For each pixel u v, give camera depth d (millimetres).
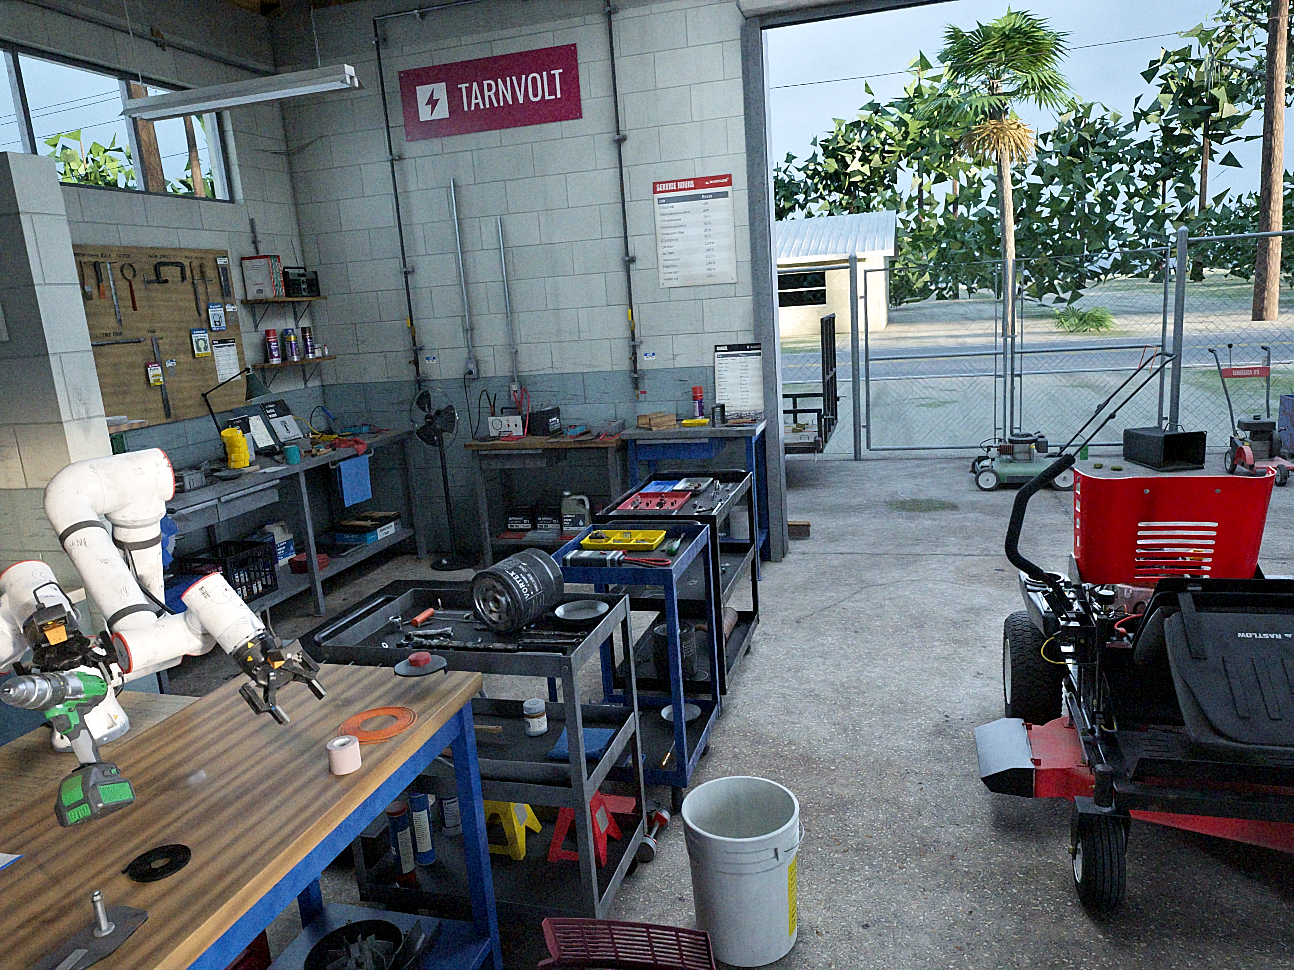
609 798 2850
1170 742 2540
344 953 2045
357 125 5833
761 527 5675
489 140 5613
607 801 2834
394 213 5896
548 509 5878
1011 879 2528
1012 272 7883
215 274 5363
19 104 4310
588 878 2225
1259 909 2344
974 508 6526
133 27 4837
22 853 1478
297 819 1520
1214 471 7118
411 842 2492
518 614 2351
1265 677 2045
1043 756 2775
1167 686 2626
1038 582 3005
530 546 6157
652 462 5716
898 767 3149
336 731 1833
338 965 2019
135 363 4809
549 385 5860
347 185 5945
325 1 5877
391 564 6163
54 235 2694
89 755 1353
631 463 5329
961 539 5790
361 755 1726
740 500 5674
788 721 3539
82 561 1710
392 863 2590
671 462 5745
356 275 6071
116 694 2214
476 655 2177
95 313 4577
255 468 4839
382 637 2465
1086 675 2785
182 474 4367
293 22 5798
